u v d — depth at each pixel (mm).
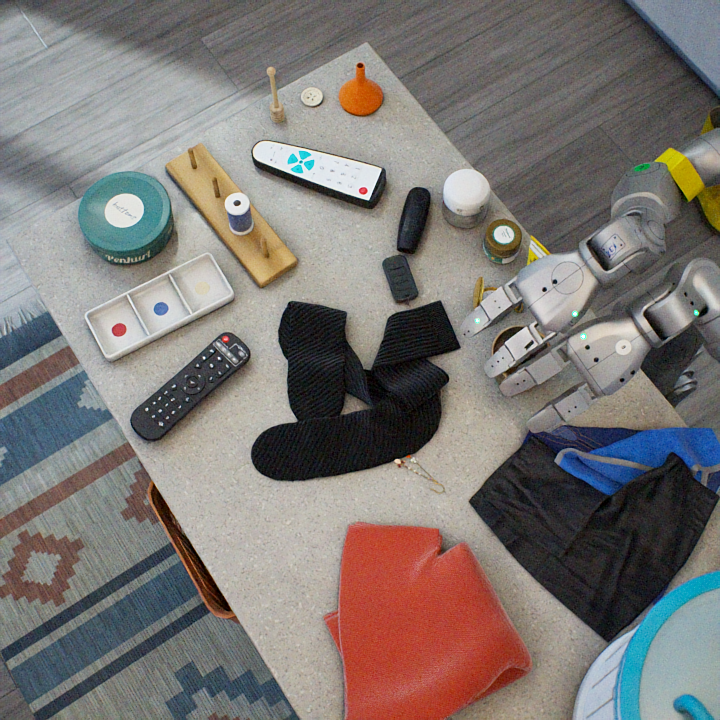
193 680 2213
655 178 1391
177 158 1612
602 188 2684
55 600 2278
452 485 1427
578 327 1324
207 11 2907
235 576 1380
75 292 1542
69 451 2409
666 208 1370
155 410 1449
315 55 2848
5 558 2313
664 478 1393
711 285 1296
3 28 2886
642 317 1291
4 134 2751
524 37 2870
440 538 1381
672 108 2779
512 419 1464
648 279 2583
